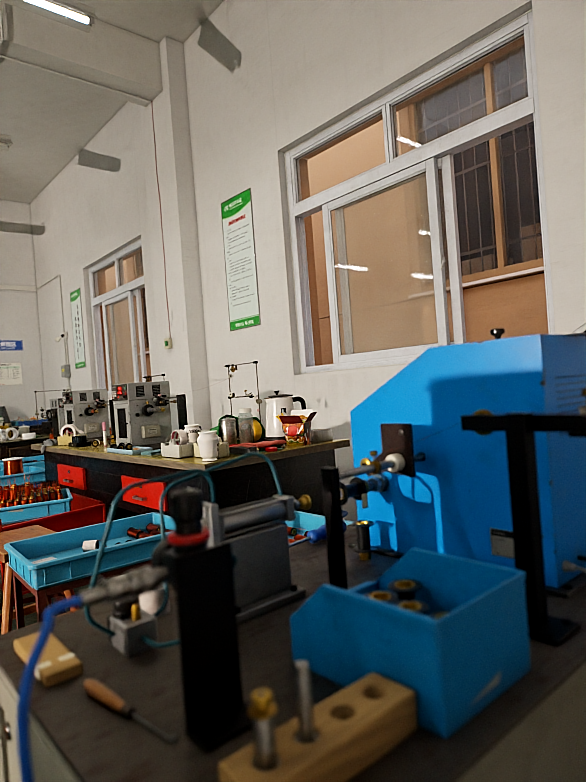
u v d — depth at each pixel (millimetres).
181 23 4124
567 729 561
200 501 528
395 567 685
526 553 643
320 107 3257
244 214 3872
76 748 487
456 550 865
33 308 7546
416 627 480
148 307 5081
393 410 944
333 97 3173
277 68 3526
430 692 473
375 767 436
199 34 4179
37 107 5140
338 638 556
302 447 2303
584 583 761
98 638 710
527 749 508
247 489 2196
